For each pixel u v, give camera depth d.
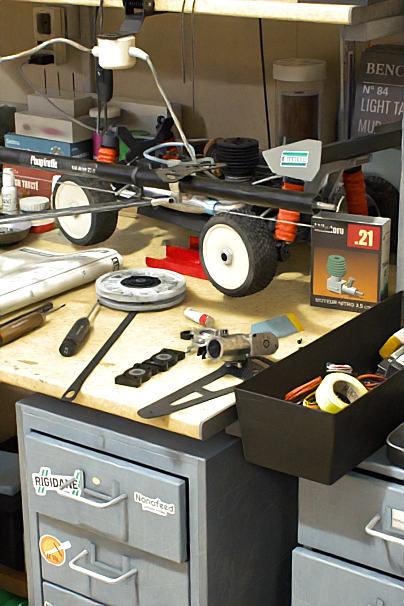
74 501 1.522
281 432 1.348
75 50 2.280
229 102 2.120
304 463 1.346
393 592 1.390
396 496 1.366
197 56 2.132
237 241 1.635
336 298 1.682
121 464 1.463
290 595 1.627
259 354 1.474
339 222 1.646
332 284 1.678
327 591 1.443
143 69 2.204
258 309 1.693
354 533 1.413
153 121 2.149
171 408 1.391
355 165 1.672
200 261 1.700
